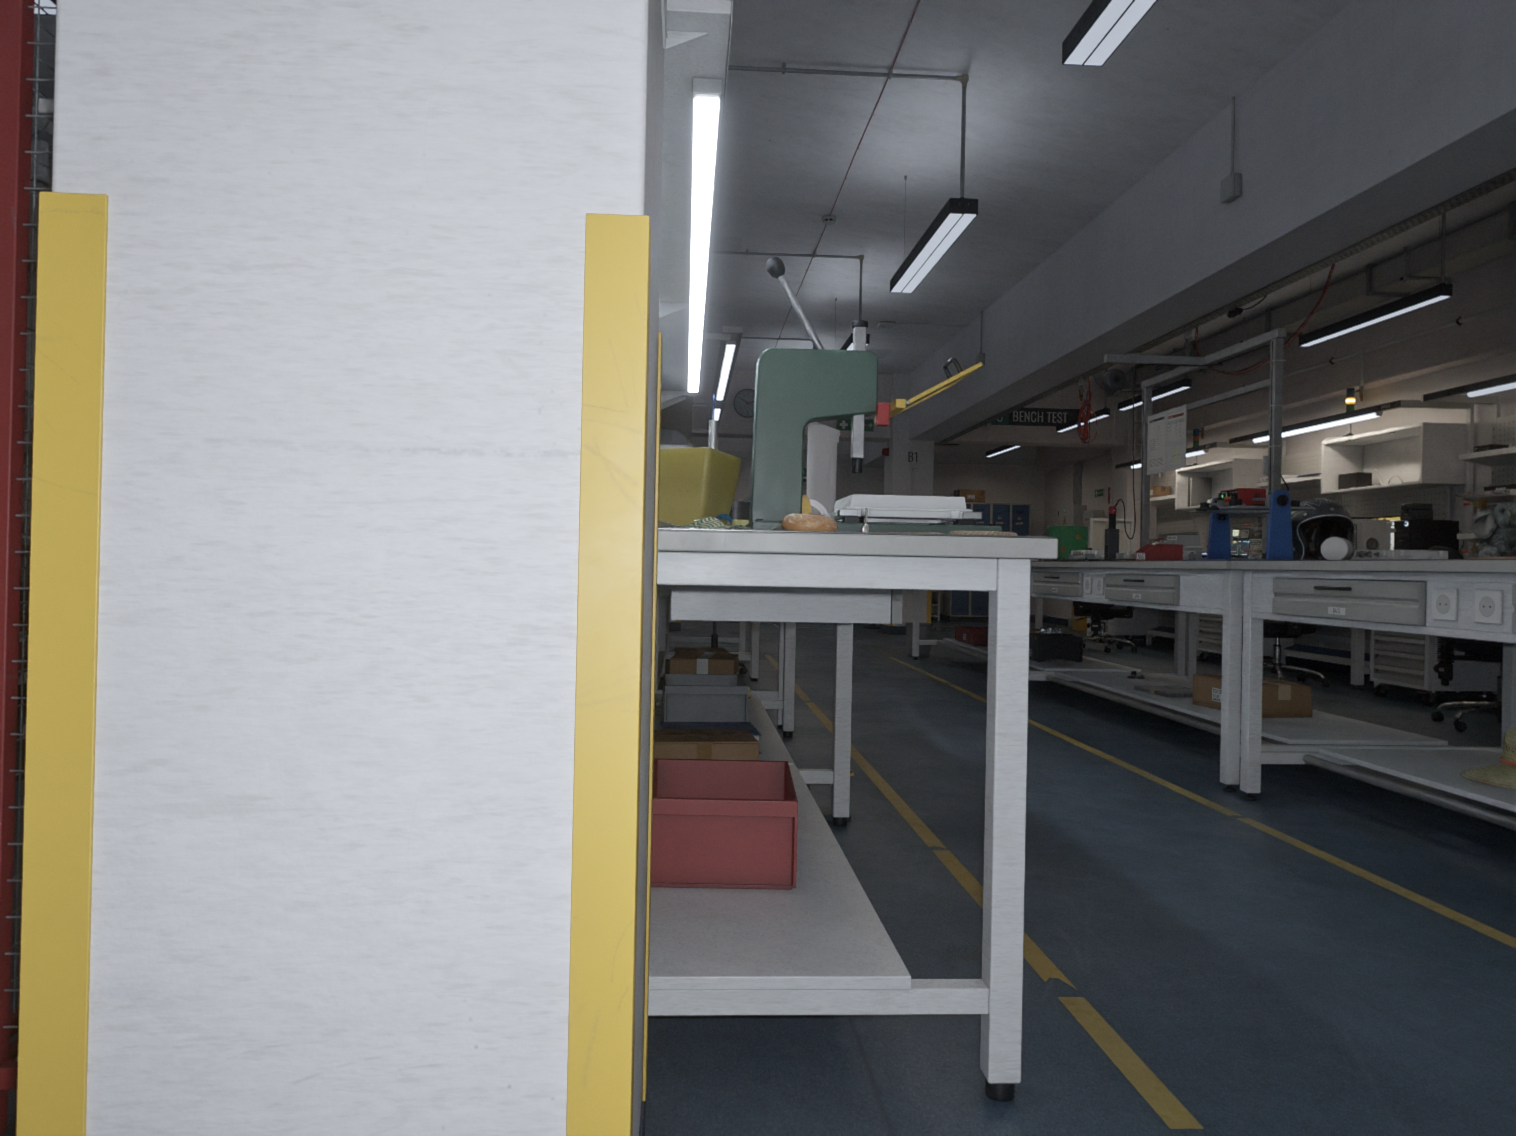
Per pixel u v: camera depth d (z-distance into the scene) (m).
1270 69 4.771
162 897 0.877
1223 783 3.969
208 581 0.880
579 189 0.900
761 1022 1.815
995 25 4.434
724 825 1.946
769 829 1.946
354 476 0.888
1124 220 6.354
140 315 0.878
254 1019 0.881
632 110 0.903
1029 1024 1.829
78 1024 0.869
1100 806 3.538
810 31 4.516
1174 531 11.711
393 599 0.889
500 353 0.895
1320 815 3.471
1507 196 6.290
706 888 1.950
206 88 0.882
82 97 0.876
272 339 0.884
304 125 0.887
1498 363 7.150
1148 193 6.027
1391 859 2.948
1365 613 3.035
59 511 0.870
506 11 0.897
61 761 0.869
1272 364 4.619
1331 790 3.880
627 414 0.898
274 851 0.882
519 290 0.896
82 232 0.872
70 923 0.869
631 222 0.899
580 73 0.900
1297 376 9.252
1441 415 7.681
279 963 0.882
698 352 3.793
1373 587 3.002
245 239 0.883
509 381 0.896
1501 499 6.839
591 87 0.901
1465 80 3.565
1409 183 4.007
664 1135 1.451
